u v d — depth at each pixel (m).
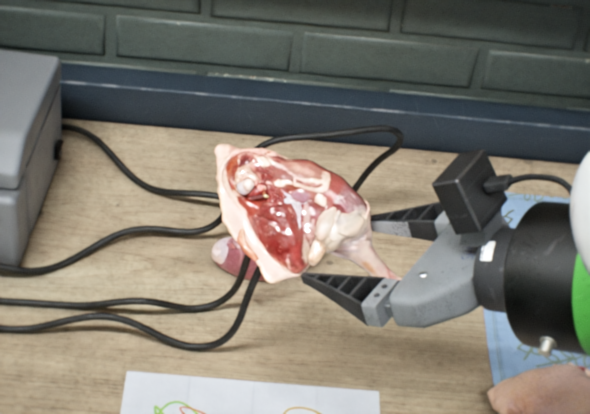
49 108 1.316
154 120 1.472
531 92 1.494
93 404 1.153
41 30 1.445
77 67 1.461
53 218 1.336
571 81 1.481
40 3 1.427
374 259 0.972
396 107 1.464
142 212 1.358
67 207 1.352
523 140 1.482
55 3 1.427
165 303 1.228
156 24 1.439
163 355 1.207
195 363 1.203
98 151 1.428
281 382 1.196
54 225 1.328
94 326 1.226
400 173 1.452
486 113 1.473
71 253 1.299
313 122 1.470
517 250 0.828
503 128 1.471
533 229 0.830
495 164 1.483
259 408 1.169
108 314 1.194
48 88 1.292
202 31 1.444
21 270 1.252
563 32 1.437
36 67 1.311
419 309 0.866
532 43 1.447
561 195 1.452
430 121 1.466
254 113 1.463
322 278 0.941
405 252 1.352
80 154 1.421
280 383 1.195
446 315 0.872
